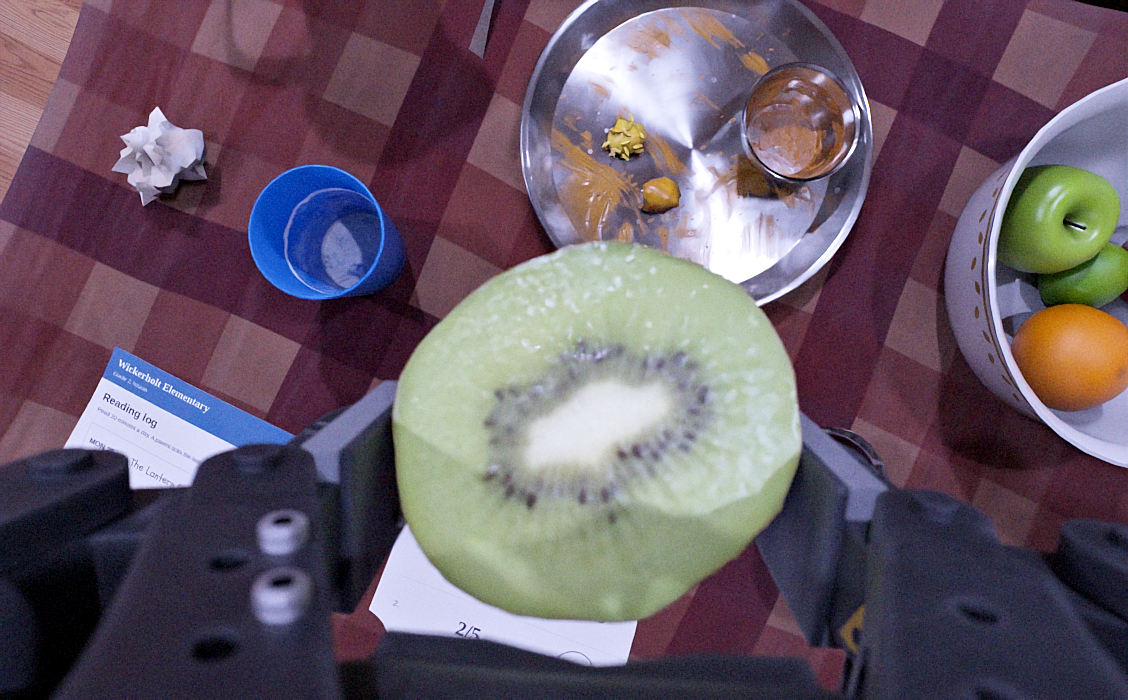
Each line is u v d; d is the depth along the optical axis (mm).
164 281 429
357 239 431
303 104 432
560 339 91
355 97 431
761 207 438
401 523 97
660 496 86
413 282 434
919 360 443
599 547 85
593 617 83
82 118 422
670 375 89
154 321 429
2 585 58
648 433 88
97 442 425
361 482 80
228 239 431
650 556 85
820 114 429
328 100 432
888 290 443
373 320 434
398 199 434
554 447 88
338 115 432
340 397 433
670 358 90
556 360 90
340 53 432
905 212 444
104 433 425
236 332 431
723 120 438
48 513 55
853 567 72
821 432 96
